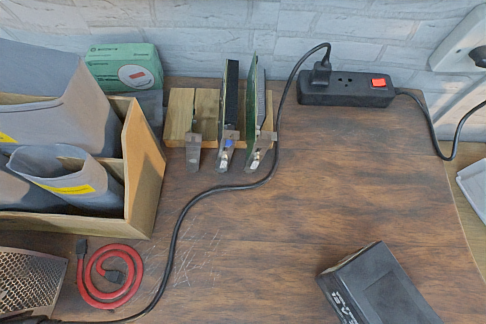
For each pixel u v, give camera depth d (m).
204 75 0.532
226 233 0.395
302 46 0.462
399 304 0.273
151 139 0.367
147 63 0.437
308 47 0.463
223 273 0.373
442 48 0.432
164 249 0.384
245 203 0.413
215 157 0.444
